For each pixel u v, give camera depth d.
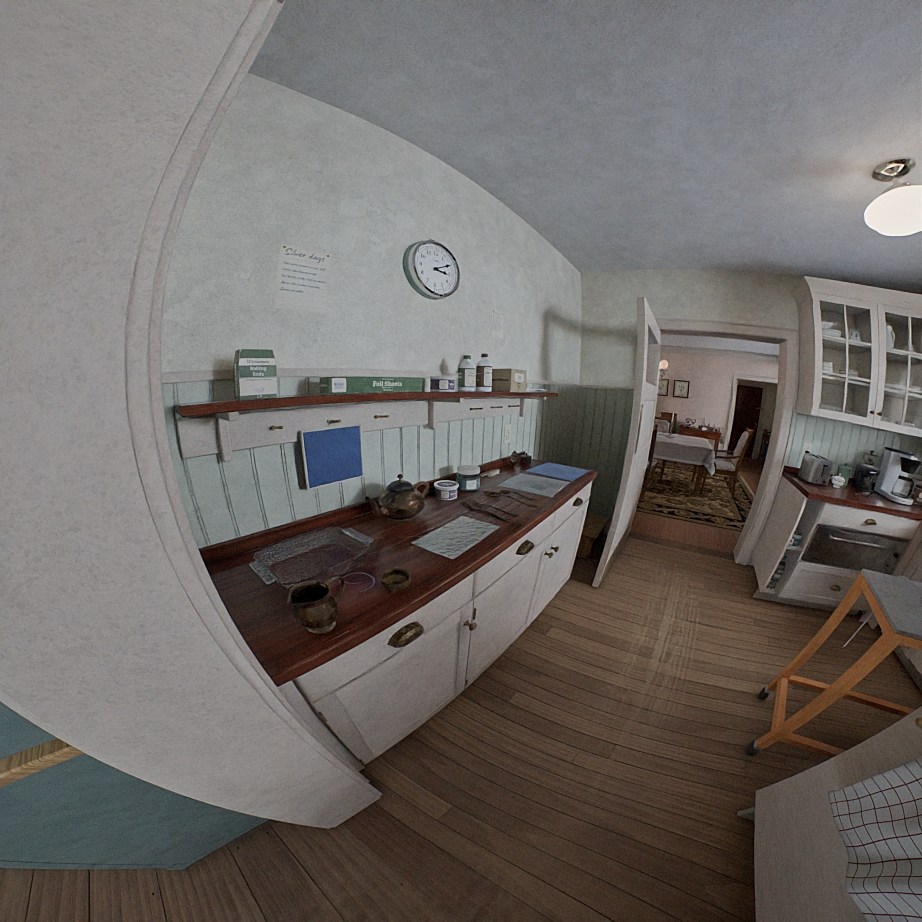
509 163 0.845
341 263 0.731
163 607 0.156
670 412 5.173
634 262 1.738
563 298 1.921
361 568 0.664
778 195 0.503
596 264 1.906
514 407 1.587
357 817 0.368
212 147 0.314
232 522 0.666
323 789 0.287
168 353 0.480
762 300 1.339
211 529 0.621
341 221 0.679
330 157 0.552
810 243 0.689
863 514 0.796
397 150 0.692
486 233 1.167
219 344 0.563
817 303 0.917
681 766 0.448
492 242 1.213
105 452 0.124
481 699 0.966
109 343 0.113
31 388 0.077
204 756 0.145
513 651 1.254
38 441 0.085
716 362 4.397
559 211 1.227
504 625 1.077
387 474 1.046
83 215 0.062
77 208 0.056
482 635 0.935
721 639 1.079
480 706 0.927
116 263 0.096
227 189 0.414
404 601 0.555
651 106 0.340
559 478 1.392
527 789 0.503
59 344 0.085
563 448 2.369
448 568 0.681
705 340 3.842
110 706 0.093
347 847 0.249
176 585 0.166
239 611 0.462
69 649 0.084
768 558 1.352
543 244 1.591
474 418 1.338
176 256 0.413
